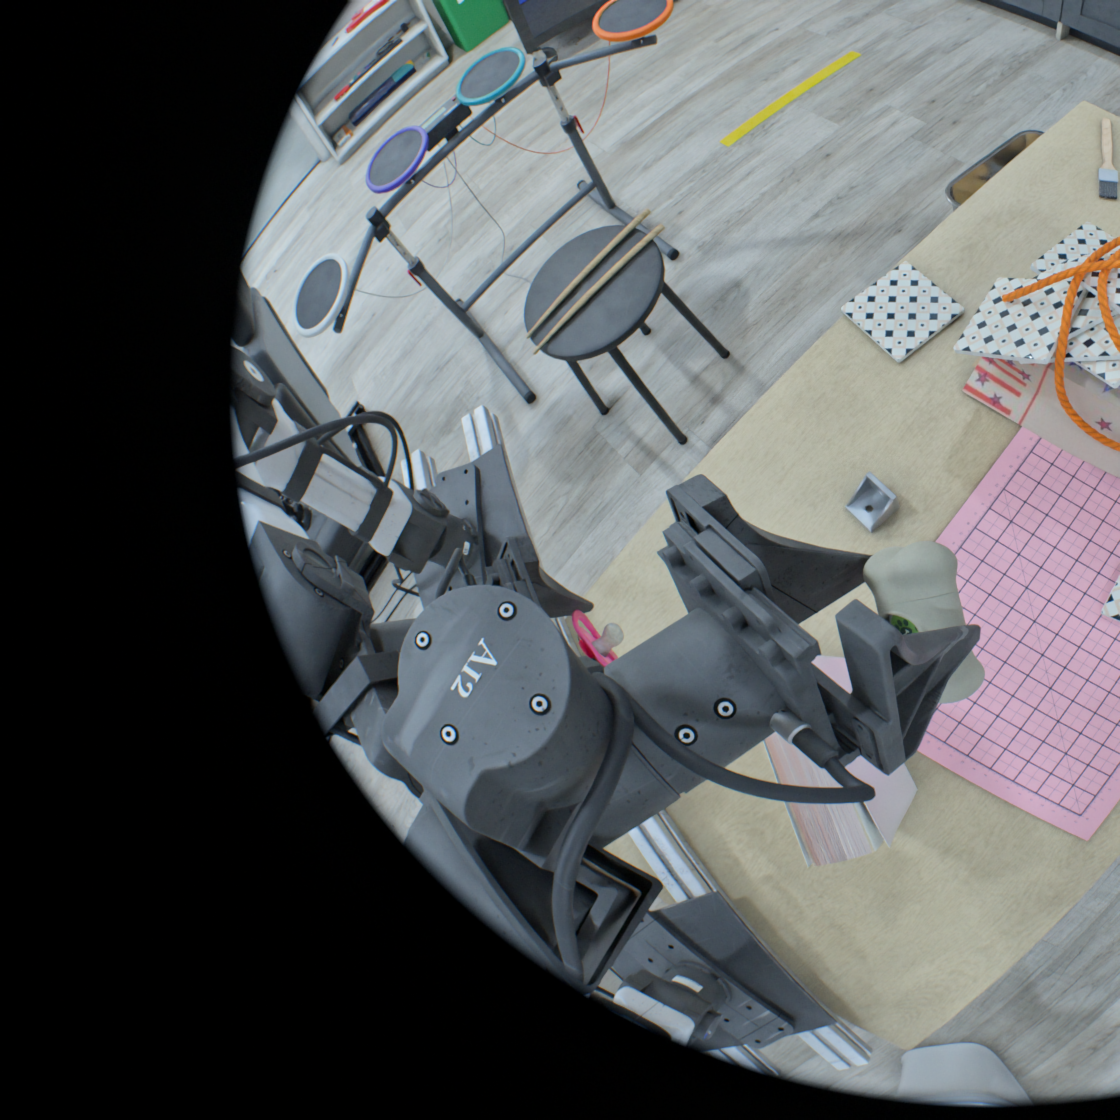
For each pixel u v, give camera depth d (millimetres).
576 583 1304
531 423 1470
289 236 1776
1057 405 697
